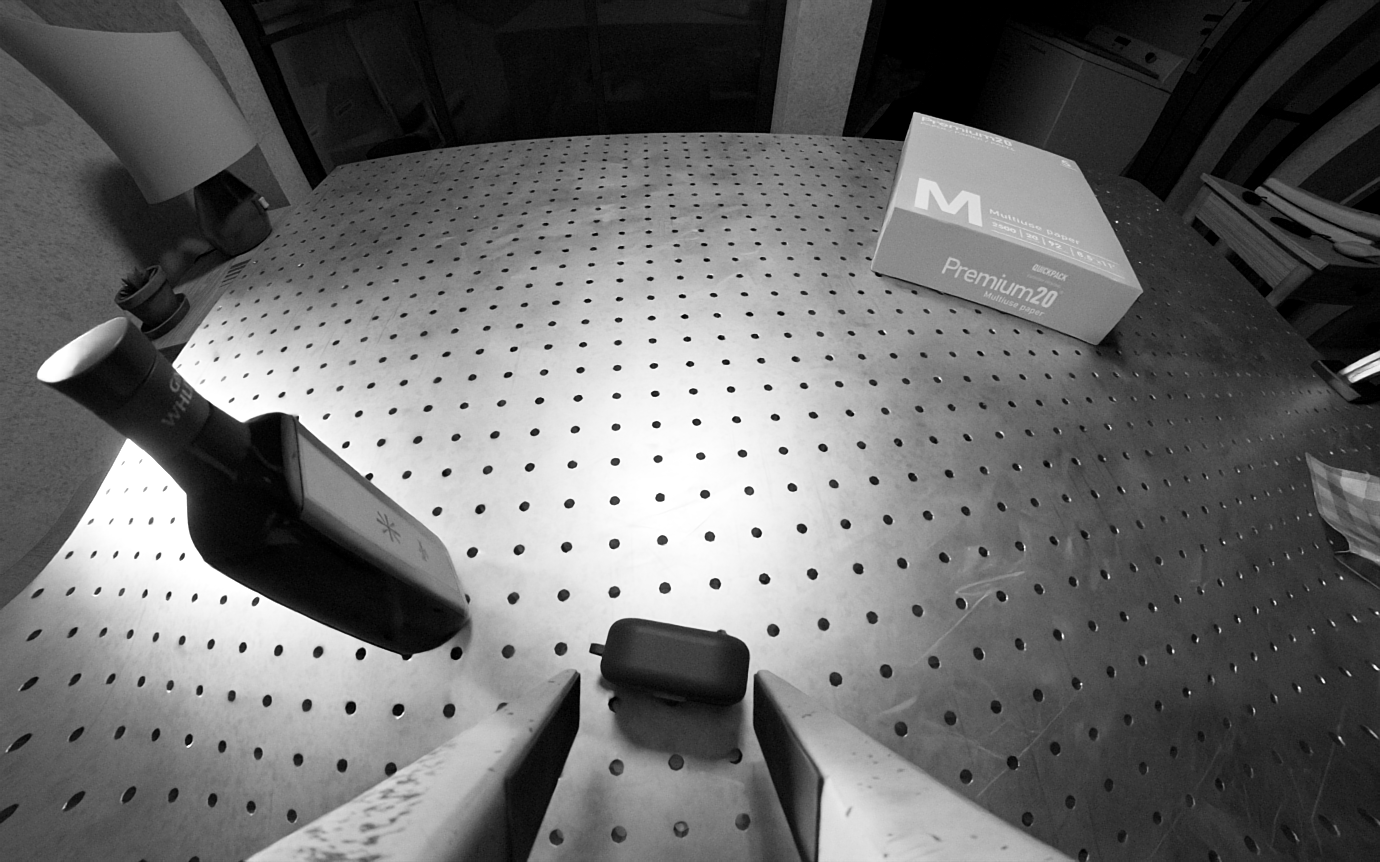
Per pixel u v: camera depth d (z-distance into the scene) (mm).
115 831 126
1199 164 920
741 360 304
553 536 226
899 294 357
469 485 241
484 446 257
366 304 333
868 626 204
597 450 258
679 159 499
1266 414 305
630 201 433
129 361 63
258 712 164
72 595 179
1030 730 175
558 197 437
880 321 335
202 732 153
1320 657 181
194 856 124
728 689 147
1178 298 397
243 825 134
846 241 402
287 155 810
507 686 184
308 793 148
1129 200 551
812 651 197
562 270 360
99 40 379
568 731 117
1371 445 289
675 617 205
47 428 471
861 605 210
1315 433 293
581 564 218
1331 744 156
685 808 160
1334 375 335
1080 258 301
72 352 59
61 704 149
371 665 184
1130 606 208
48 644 163
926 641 200
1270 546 226
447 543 221
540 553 220
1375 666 178
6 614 171
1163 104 1320
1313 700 168
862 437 269
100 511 212
